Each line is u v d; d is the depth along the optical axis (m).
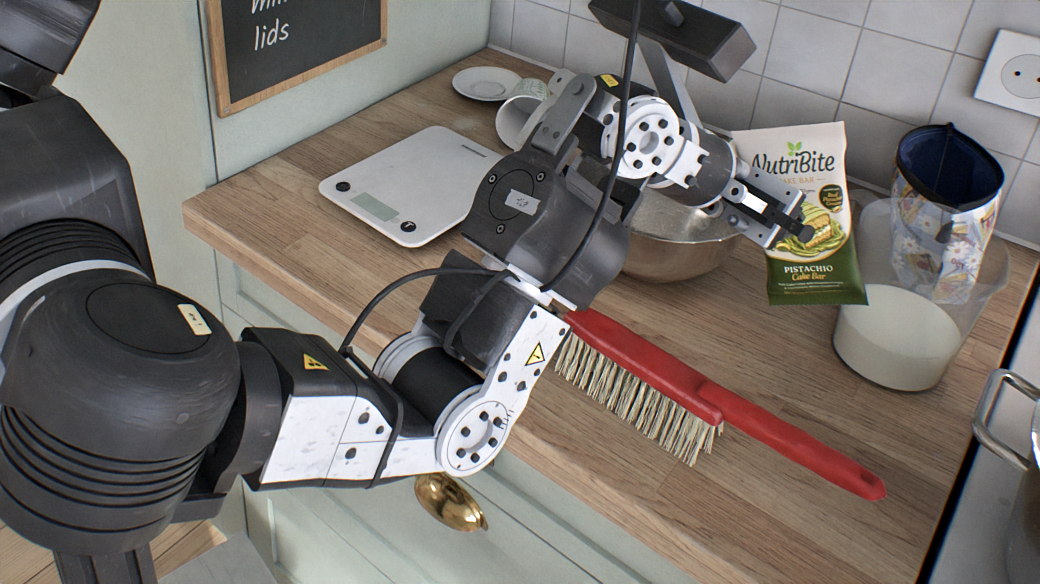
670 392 0.724
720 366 0.824
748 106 1.169
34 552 1.604
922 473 0.725
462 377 0.541
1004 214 1.005
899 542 0.669
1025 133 0.960
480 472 0.893
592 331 0.776
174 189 1.139
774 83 1.132
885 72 1.035
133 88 1.111
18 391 0.377
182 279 1.226
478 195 0.569
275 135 1.124
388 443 0.496
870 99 1.058
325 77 1.159
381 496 1.070
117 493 0.382
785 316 0.887
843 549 0.663
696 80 1.206
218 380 0.397
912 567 0.651
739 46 0.513
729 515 0.686
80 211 0.477
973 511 0.694
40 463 0.374
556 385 0.799
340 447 0.476
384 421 0.490
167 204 1.169
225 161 1.072
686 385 0.721
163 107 1.076
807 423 0.767
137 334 0.392
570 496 0.821
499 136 1.150
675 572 0.762
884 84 1.041
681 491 0.704
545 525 0.852
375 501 1.085
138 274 0.455
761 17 1.111
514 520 0.885
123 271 0.447
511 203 0.543
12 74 0.607
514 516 0.881
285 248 0.963
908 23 0.998
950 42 0.976
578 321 0.787
